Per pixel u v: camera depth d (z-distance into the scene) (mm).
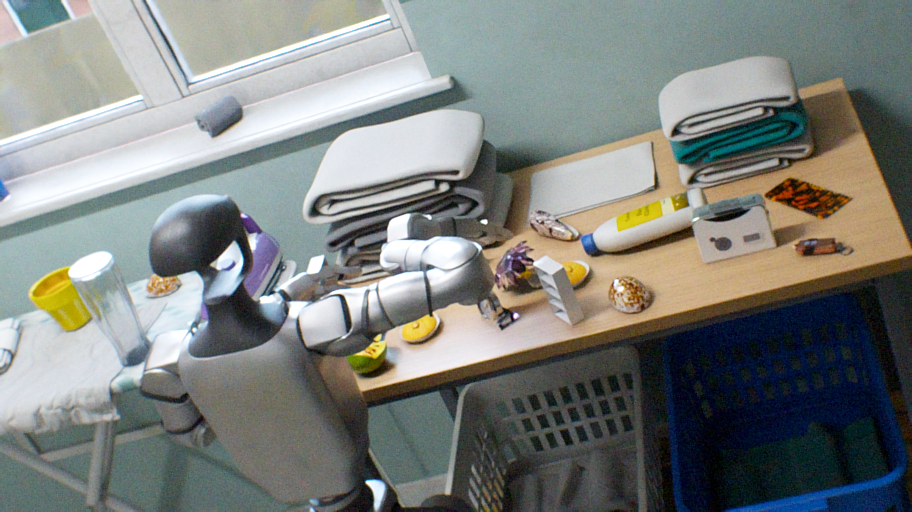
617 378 2620
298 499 1798
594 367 2612
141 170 2503
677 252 1976
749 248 1895
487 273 1648
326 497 1824
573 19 2273
